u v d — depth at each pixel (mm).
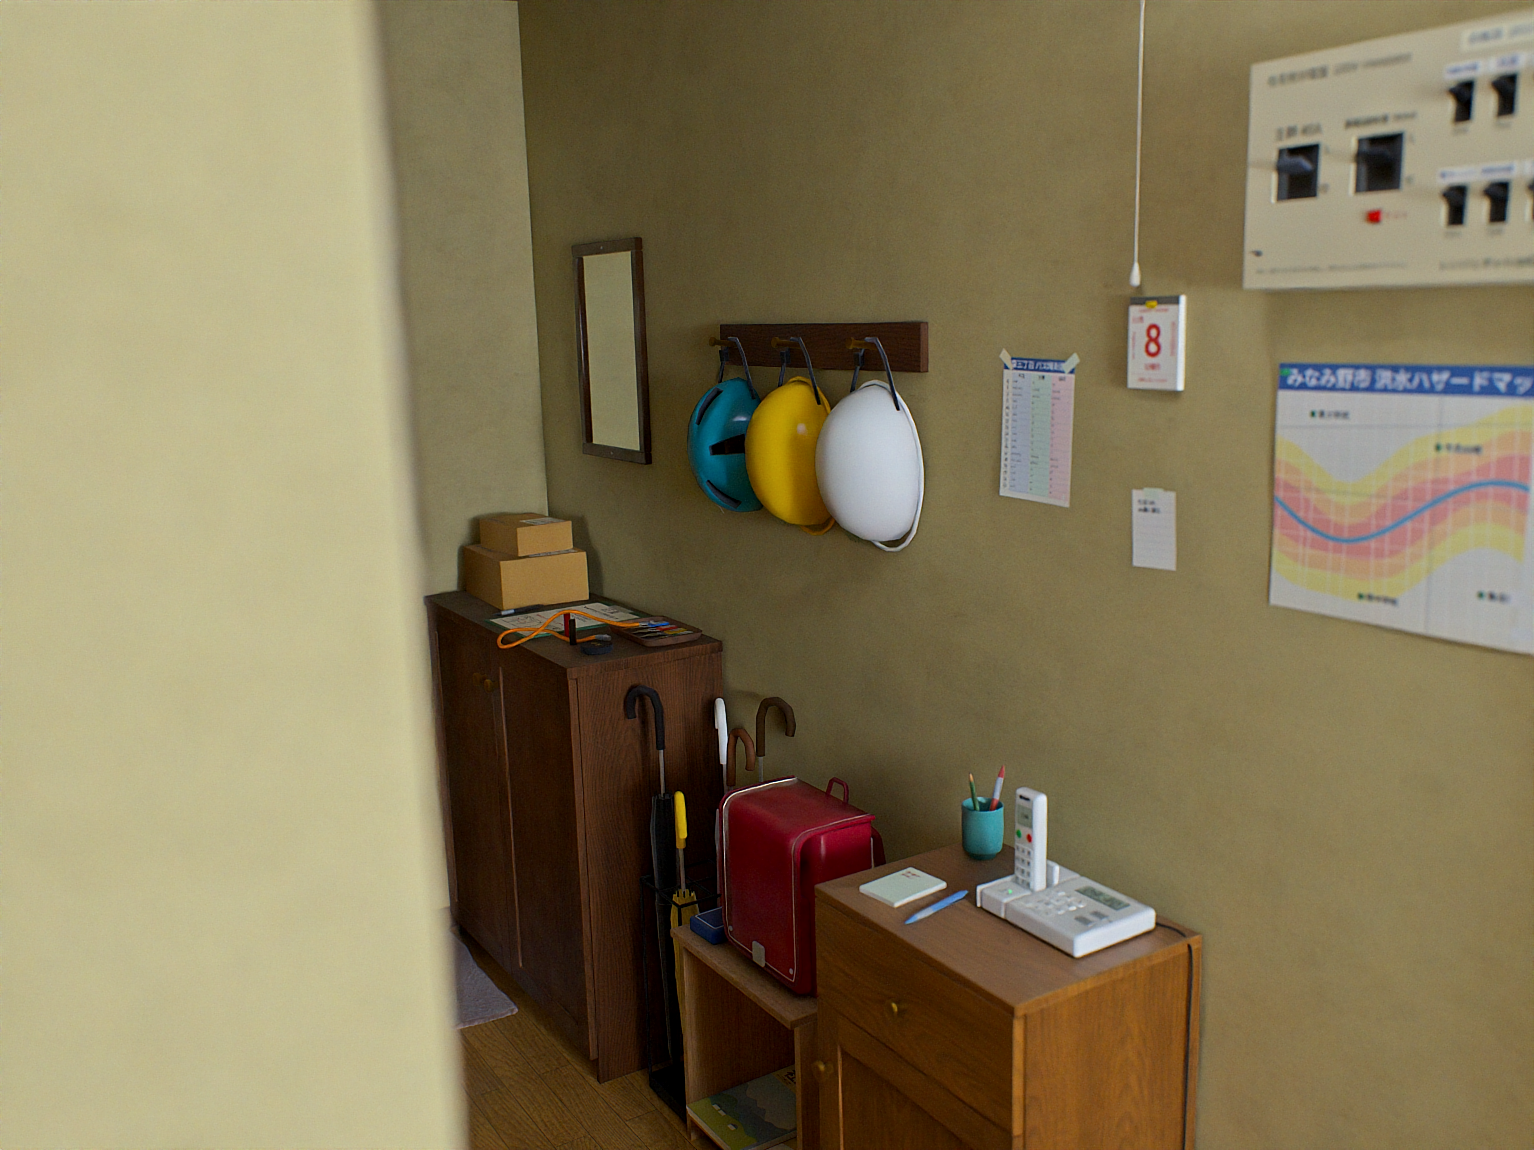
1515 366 1390
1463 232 1359
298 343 475
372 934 522
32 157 424
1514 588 1420
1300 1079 1742
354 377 487
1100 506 1911
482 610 3234
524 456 3556
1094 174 1843
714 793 2923
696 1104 2645
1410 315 1483
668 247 2874
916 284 2193
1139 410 1828
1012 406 2037
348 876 514
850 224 2322
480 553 3319
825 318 2420
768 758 2790
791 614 2643
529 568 3236
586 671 2707
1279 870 1728
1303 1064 1735
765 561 2701
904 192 2189
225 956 494
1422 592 1506
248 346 466
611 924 2834
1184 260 1733
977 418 2108
